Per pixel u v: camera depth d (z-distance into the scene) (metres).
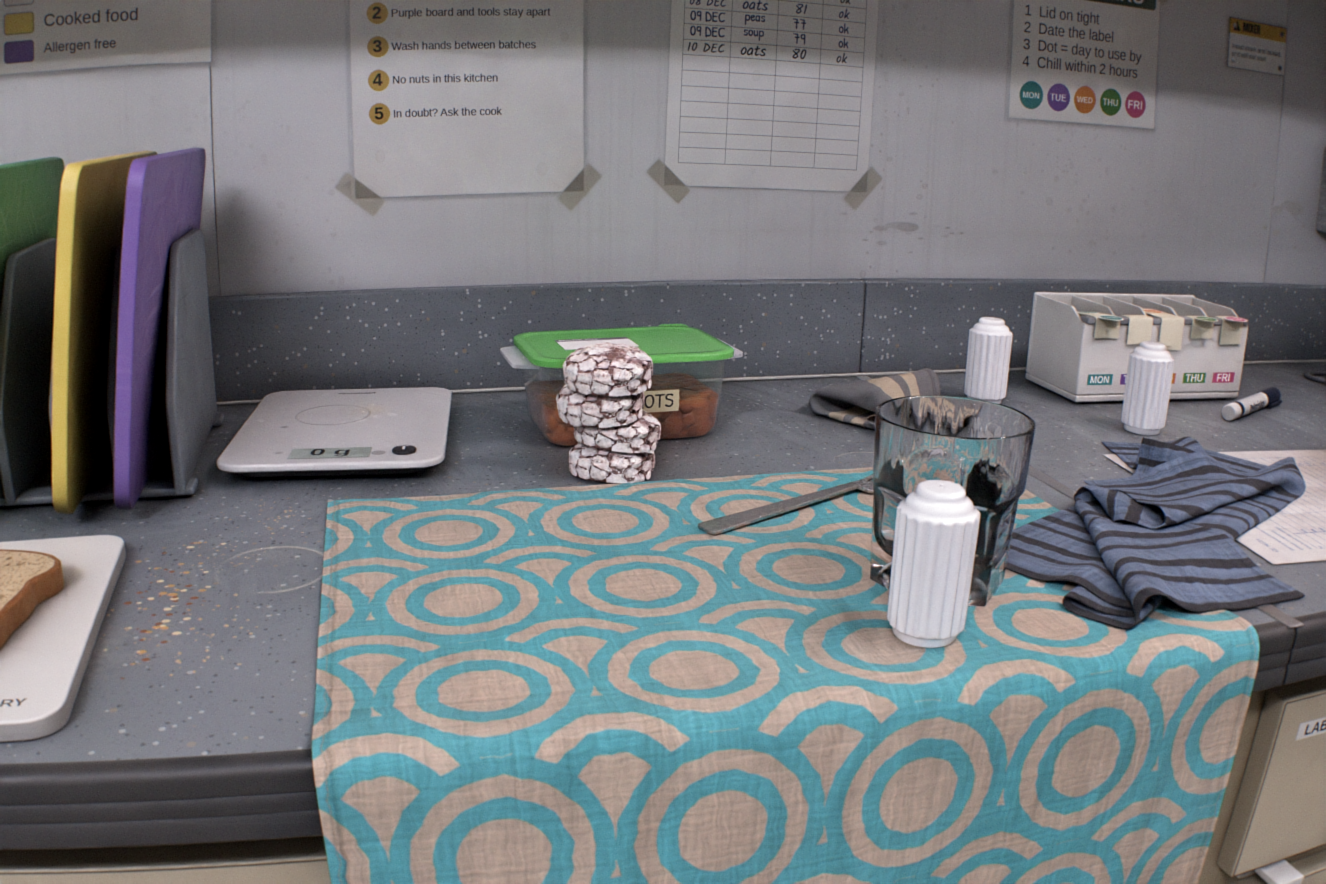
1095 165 1.150
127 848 0.472
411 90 0.956
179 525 0.684
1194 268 1.223
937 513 0.518
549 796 0.458
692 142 1.034
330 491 0.755
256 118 0.931
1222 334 1.036
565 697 0.489
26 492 0.708
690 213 1.057
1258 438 0.930
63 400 0.635
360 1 0.921
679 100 1.019
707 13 1.000
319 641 0.534
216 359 0.961
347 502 0.729
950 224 1.128
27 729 0.428
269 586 0.599
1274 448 0.900
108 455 0.782
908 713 0.495
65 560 0.594
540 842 0.463
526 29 0.964
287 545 0.658
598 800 0.465
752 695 0.490
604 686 0.500
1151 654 0.532
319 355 0.984
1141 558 0.615
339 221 0.977
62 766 0.414
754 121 1.041
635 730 0.467
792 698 0.490
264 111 0.931
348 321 0.982
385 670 0.511
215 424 0.894
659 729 0.469
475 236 1.012
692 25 1.000
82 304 0.653
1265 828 0.652
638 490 0.766
